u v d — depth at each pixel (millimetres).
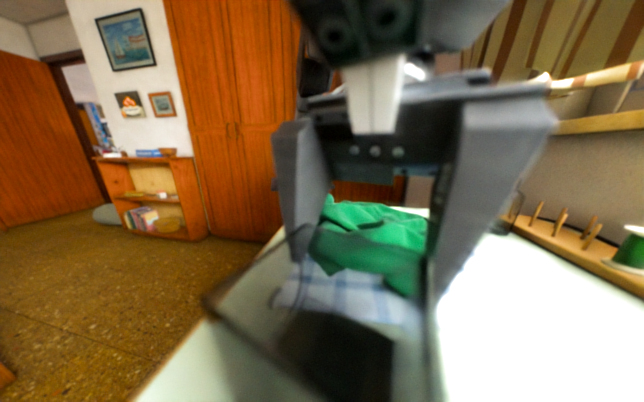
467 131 64
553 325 122
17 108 1887
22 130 1928
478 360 103
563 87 257
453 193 69
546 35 192
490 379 94
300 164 107
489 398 87
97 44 1355
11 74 1834
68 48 1948
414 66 111
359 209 278
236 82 1146
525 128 56
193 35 1095
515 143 58
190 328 838
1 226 1774
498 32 262
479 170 64
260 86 1119
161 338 789
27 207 1993
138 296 1017
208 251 1494
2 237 1680
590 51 201
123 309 930
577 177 293
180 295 1032
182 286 1102
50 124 2124
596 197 268
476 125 62
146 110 1466
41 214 2097
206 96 1213
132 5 1203
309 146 113
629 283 152
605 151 261
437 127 86
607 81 237
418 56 117
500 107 65
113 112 1542
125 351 732
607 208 256
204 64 1142
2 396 581
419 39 57
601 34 192
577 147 295
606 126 243
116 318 878
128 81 1409
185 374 96
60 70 2190
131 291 1052
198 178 1592
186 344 112
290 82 1074
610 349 107
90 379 636
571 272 179
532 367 99
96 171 2601
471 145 64
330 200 349
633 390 88
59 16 1839
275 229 1476
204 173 1441
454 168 70
